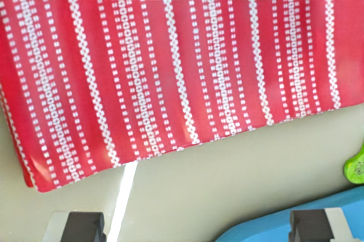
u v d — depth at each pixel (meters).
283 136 0.402
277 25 0.347
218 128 0.356
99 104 0.329
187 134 0.352
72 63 0.314
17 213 0.356
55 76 0.312
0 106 0.322
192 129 0.351
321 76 0.371
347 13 0.353
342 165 0.435
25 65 0.300
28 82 0.305
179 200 0.395
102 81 0.325
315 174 0.429
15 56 0.295
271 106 0.364
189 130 0.351
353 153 0.433
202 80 0.347
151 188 0.383
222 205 0.411
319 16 0.353
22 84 0.304
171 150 0.365
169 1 0.317
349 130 0.421
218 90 0.352
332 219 0.158
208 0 0.324
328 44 0.364
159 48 0.328
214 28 0.333
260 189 0.416
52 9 0.296
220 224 0.418
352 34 0.360
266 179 0.414
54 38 0.303
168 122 0.348
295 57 0.360
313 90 0.371
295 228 0.162
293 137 0.405
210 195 0.403
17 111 0.309
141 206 0.387
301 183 0.428
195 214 0.406
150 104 0.340
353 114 0.416
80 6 0.301
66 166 0.330
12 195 0.349
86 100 0.326
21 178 0.346
